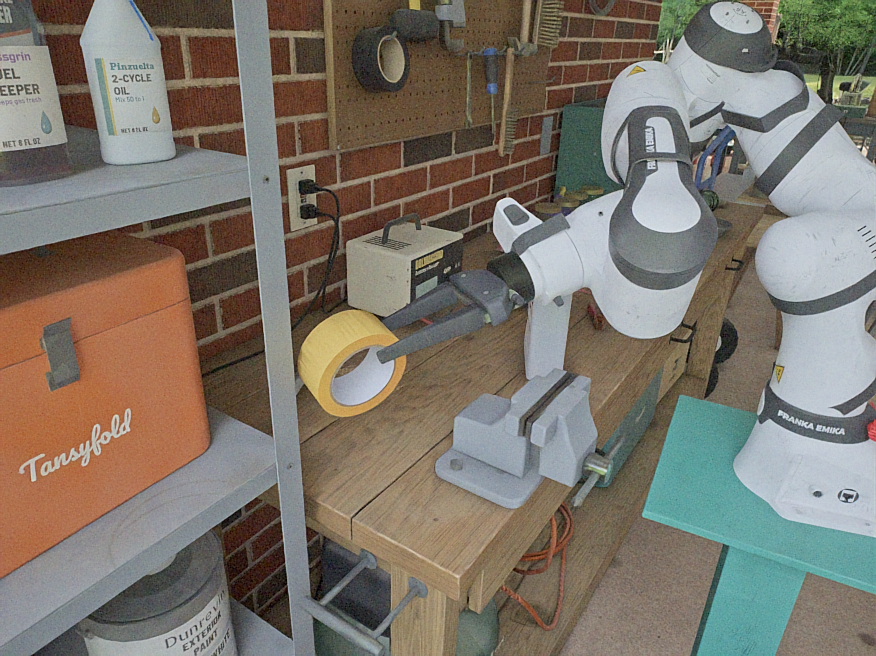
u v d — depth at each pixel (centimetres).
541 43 172.4
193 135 97.2
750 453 87.7
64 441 54.7
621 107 80.2
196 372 65.8
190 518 60.4
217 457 69.1
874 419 79.8
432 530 73.6
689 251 58.1
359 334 65.3
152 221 94.9
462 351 115.4
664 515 81.7
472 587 81.8
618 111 80.2
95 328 54.5
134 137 53.2
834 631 165.9
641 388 133.1
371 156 133.1
